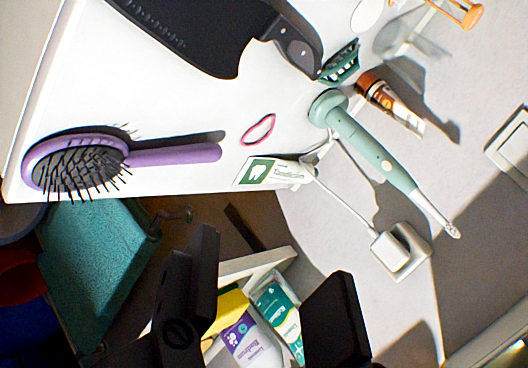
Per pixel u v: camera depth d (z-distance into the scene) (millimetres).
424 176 602
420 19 580
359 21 486
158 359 104
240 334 709
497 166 532
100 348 1145
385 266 597
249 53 416
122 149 382
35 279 1576
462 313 571
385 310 645
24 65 329
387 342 643
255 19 367
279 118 544
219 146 473
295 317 652
